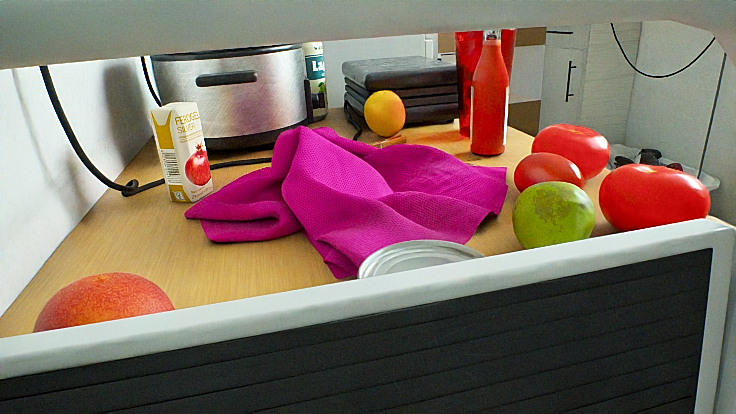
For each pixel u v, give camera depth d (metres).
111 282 0.237
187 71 0.615
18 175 0.378
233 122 0.641
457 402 0.213
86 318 0.219
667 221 0.344
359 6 0.148
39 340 0.179
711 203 1.848
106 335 0.179
